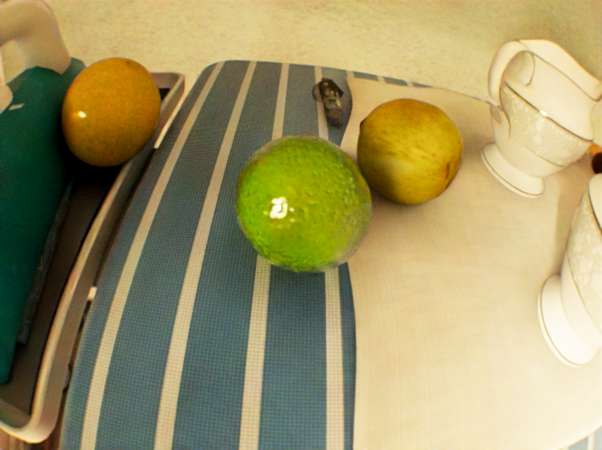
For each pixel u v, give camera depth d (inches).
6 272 4.47
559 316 5.09
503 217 7.44
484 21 13.51
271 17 14.75
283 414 4.35
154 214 6.56
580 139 5.77
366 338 5.19
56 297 5.59
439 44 15.07
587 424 3.64
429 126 5.75
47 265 5.86
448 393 4.55
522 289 6.03
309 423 4.28
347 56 16.20
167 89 11.12
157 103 7.40
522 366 4.85
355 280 5.91
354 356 5.04
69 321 5.10
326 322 5.40
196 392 4.43
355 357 5.02
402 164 5.92
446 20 13.96
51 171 6.39
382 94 10.84
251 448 3.96
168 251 6.02
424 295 5.81
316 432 4.20
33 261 5.43
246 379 4.66
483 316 5.57
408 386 4.66
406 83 11.97
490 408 4.35
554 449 3.52
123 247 5.96
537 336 5.26
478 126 10.42
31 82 6.00
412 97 10.98
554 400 4.25
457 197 7.66
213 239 6.30
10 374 4.26
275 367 4.83
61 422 28.86
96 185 7.71
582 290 4.01
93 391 4.13
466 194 7.76
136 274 5.62
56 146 6.67
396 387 4.65
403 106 6.07
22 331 4.69
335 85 9.38
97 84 6.12
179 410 4.21
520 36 13.58
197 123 8.78
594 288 3.65
